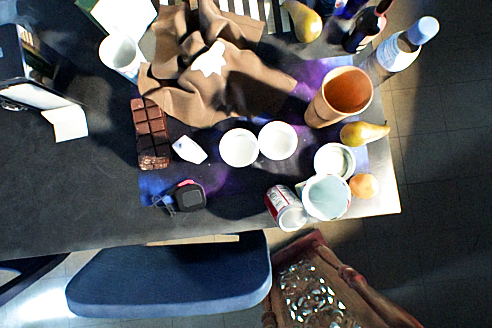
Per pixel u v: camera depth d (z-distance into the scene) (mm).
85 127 500
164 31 496
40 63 399
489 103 1259
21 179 493
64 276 1199
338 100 444
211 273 478
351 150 496
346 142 459
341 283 750
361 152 496
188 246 607
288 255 1129
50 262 664
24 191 491
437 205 1223
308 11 458
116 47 443
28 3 519
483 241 1210
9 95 402
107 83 507
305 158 495
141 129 452
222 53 453
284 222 397
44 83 398
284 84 494
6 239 485
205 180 492
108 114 502
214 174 493
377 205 489
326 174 393
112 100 504
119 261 515
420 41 307
